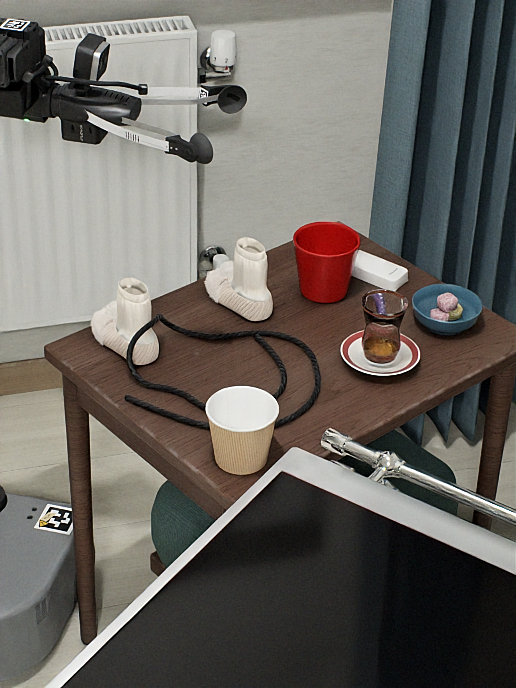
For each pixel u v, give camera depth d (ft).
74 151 8.228
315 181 9.145
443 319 6.724
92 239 8.590
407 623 4.021
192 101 6.181
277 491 4.461
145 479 8.748
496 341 6.705
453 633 3.995
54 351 6.553
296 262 6.885
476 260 8.475
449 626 4.016
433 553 4.253
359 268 7.082
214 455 5.981
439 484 4.546
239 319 6.799
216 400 5.903
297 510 4.392
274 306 6.896
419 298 6.842
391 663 3.899
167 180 8.496
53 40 7.843
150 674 3.846
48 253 8.547
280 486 4.480
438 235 8.127
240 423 6.012
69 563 7.541
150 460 6.327
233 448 5.786
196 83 8.174
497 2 7.388
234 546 4.256
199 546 4.252
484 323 6.824
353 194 9.277
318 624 4.009
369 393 6.354
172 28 8.016
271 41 8.513
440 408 9.000
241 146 8.860
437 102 7.804
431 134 7.940
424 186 8.141
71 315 8.837
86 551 7.247
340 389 6.373
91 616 7.522
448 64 7.613
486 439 7.063
